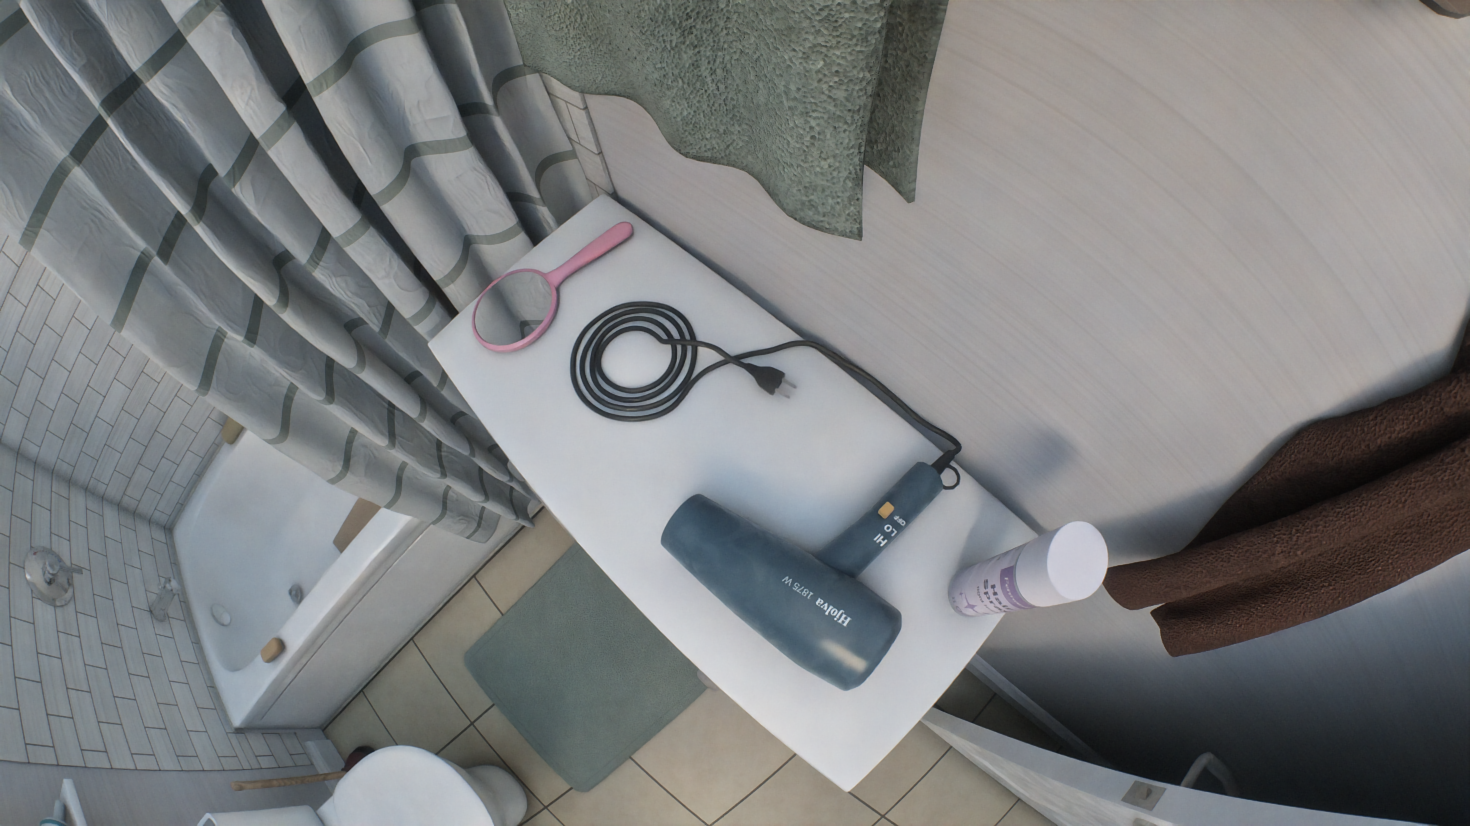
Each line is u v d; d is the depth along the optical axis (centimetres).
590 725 112.3
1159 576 26.9
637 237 65.0
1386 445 8.6
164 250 27.2
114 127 14.9
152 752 37.4
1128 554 37.5
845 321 51.8
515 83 55.9
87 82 10.0
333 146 42.0
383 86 40.6
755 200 48.1
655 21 23.2
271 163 35.6
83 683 28.4
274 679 80.0
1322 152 8.2
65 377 47.7
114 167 18.4
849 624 36.7
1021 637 73.0
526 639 122.7
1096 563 25.9
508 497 113.2
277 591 122.5
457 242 59.7
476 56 43.9
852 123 21.9
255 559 122.5
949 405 47.6
